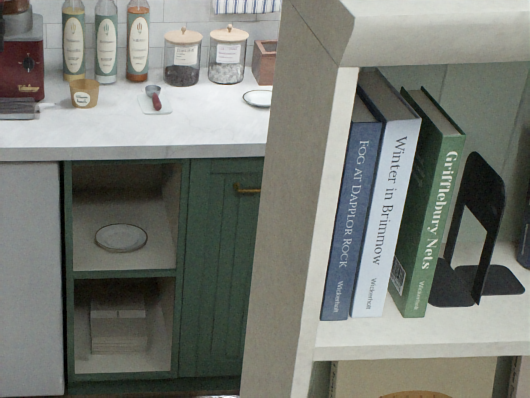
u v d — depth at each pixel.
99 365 3.120
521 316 0.981
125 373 3.086
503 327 0.964
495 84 1.009
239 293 2.946
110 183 3.322
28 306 2.922
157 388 3.201
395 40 0.755
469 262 1.070
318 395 1.217
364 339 0.944
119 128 2.707
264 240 1.059
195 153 2.636
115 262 2.918
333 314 0.966
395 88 1.003
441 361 1.141
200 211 2.774
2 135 2.655
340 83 0.787
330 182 0.834
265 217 1.052
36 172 2.685
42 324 2.961
